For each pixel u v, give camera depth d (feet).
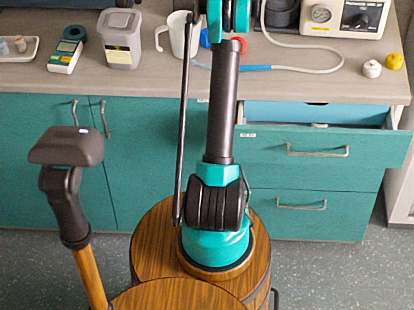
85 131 3.162
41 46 6.308
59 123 6.474
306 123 6.306
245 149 5.976
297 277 8.013
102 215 7.734
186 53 4.609
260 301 5.556
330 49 6.226
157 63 6.137
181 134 4.683
